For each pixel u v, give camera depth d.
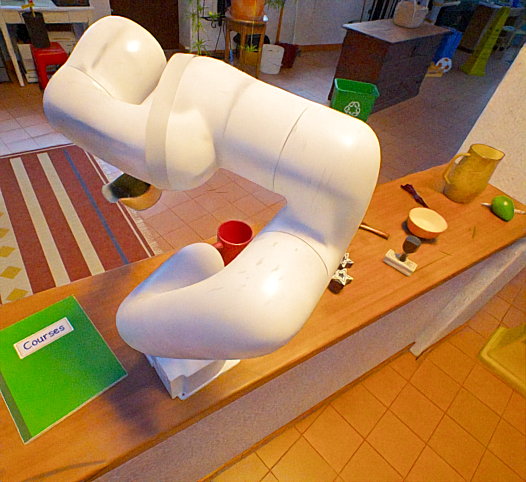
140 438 0.548
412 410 1.632
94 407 0.572
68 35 3.470
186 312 0.283
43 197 2.351
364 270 0.868
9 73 3.418
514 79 1.101
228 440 1.074
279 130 0.254
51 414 0.550
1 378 0.579
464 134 3.935
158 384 0.611
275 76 4.507
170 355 0.349
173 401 0.594
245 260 0.271
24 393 0.567
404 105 4.338
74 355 0.621
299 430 1.509
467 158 1.055
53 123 0.308
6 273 1.889
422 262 0.914
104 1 3.706
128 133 0.265
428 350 1.791
